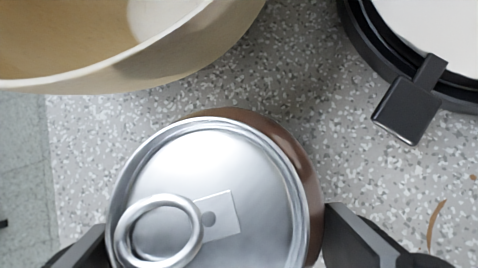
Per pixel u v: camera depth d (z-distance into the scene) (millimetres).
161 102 206
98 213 193
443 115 182
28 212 1125
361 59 196
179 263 74
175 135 86
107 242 76
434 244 166
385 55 173
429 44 147
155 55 89
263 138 78
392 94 148
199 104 202
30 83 84
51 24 175
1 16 152
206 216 76
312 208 79
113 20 210
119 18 214
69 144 207
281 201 76
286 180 78
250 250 74
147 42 83
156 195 79
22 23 160
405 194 174
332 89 194
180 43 91
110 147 203
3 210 1138
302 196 73
